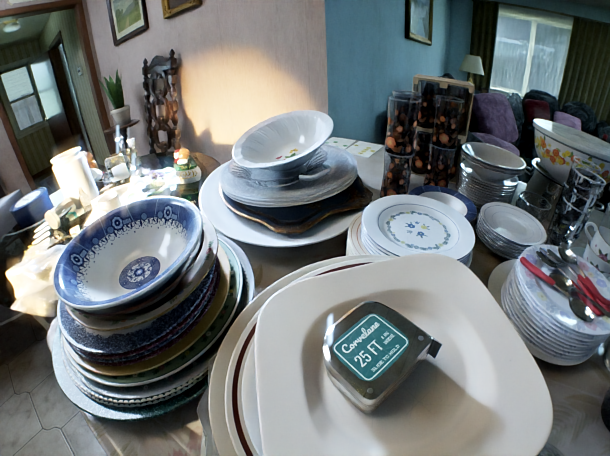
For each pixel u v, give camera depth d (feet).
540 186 1.832
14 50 8.384
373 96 4.906
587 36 6.983
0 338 3.691
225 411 0.696
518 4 8.304
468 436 0.507
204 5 3.620
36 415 2.664
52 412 2.766
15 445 2.216
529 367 0.569
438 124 2.327
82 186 2.813
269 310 0.902
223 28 3.742
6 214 3.692
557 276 1.043
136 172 3.506
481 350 0.677
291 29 3.222
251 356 0.813
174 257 1.183
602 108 8.171
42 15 6.688
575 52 7.746
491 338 0.683
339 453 0.552
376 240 1.283
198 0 3.535
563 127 1.746
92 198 2.990
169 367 0.942
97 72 6.641
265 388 0.694
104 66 6.415
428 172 2.561
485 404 0.560
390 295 0.903
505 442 0.454
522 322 1.041
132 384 0.867
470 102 1.969
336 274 0.976
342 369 0.630
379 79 4.918
